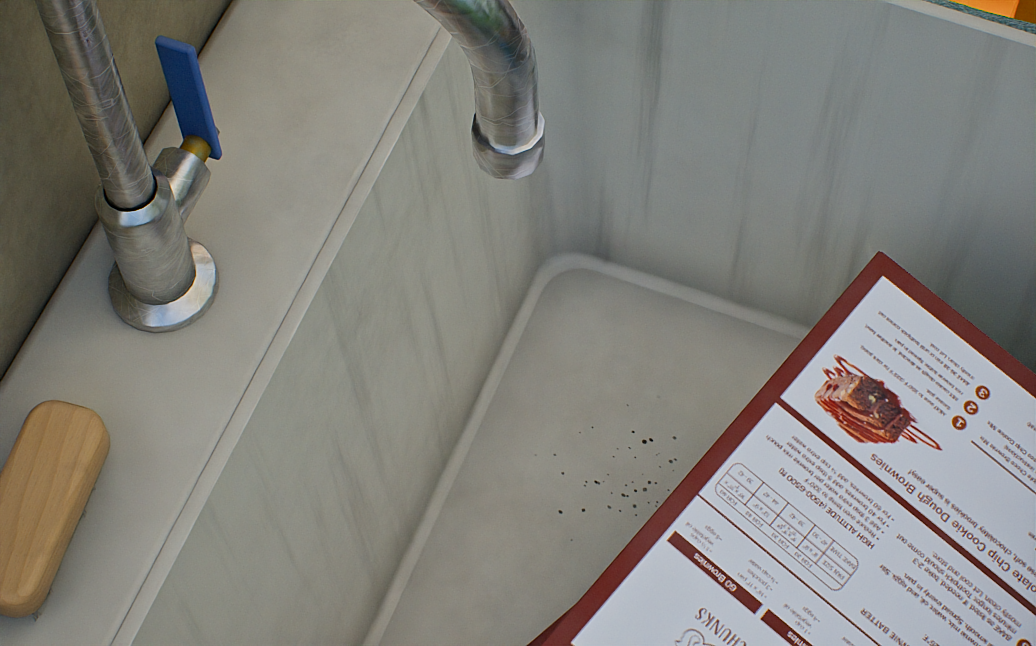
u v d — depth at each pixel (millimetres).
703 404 1191
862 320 953
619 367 1205
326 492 969
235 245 886
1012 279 1096
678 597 881
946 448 931
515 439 1180
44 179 842
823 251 1144
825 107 1040
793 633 882
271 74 937
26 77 796
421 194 975
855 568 899
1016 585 907
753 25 1009
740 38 1022
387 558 1106
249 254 884
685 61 1054
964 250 1092
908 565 904
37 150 827
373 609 1109
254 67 939
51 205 857
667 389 1196
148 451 833
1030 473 933
